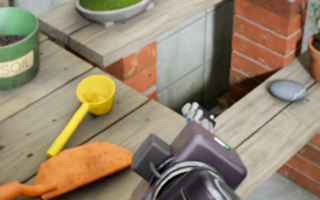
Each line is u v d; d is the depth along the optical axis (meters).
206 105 2.358
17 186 0.832
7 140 0.960
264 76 1.909
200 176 0.433
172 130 0.974
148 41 1.283
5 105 1.026
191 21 2.054
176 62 2.094
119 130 0.975
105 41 1.237
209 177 0.431
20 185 0.841
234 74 2.001
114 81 1.073
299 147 1.591
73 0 1.367
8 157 0.930
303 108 1.681
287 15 1.728
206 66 2.246
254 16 1.821
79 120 0.956
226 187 0.437
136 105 1.022
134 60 1.292
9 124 0.989
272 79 1.784
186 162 0.514
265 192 2.013
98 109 0.984
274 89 1.700
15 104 1.028
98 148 0.918
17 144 0.953
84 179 0.880
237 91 2.031
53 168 0.891
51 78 1.082
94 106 0.974
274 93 1.699
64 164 0.897
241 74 1.978
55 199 0.864
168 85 2.120
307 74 1.801
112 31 1.265
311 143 1.899
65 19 1.305
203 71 2.252
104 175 0.862
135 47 1.260
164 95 2.128
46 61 1.122
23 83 1.064
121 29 1.271
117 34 1.256
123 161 0.909
